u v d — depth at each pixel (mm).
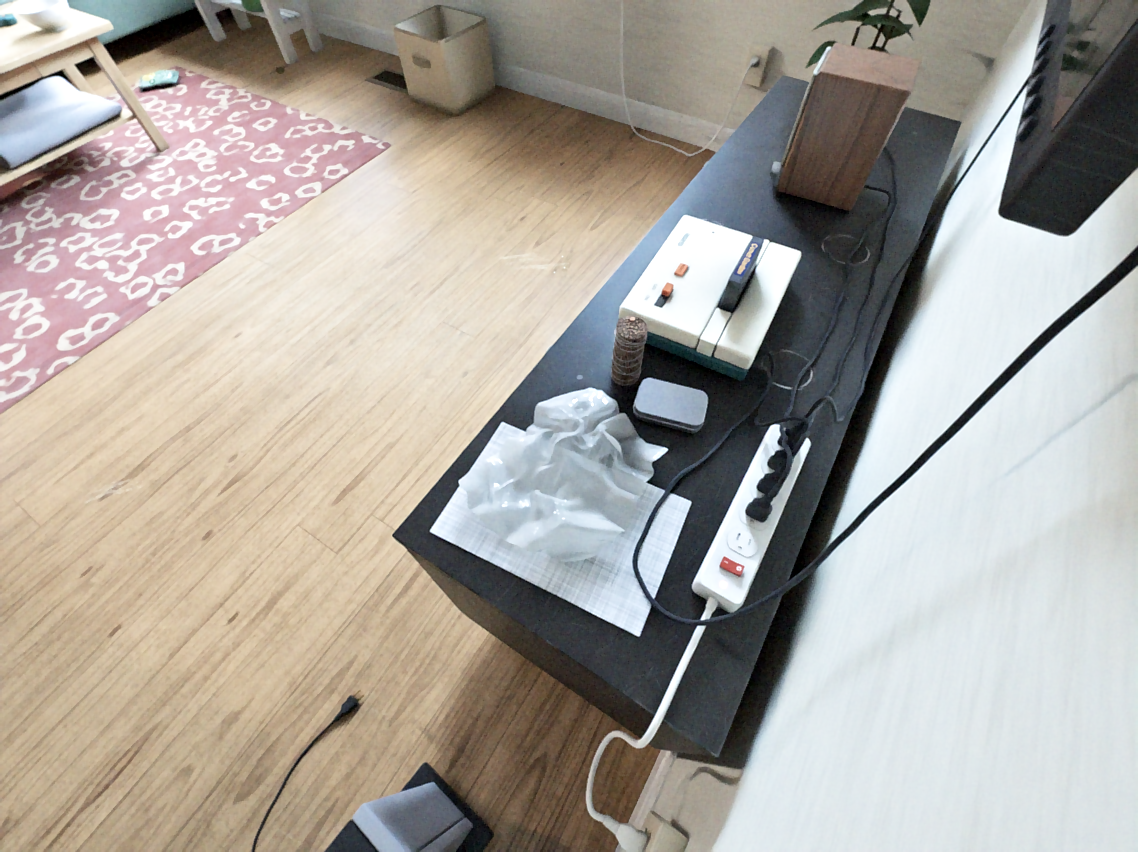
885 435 614
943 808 225
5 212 1798
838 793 314
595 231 1709
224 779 885
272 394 1346
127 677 974
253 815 857
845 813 296
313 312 1511
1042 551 249
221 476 1213
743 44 1674
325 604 1050
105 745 912
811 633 512
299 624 1028
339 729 927
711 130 1929
